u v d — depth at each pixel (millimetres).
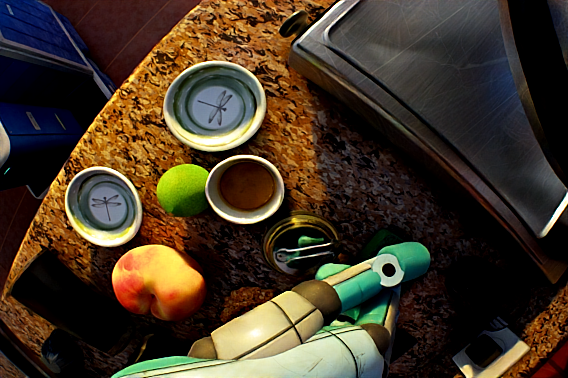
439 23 231
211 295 352
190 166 296
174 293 271
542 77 112
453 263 352
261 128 327
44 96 867
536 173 251
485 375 268
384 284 154
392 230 344
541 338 248
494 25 230
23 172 740
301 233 294
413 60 236
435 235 346
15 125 643
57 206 335
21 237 1269
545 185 253
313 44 227
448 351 361
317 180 335
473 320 366
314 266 298
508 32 124
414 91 240
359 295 147
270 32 312
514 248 294
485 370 274
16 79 668
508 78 238
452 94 240
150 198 335
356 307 204
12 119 642
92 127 325
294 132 328
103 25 1138
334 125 327
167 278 275
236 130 316
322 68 242
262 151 330
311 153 331
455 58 235
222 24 310
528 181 252
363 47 234
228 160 269
